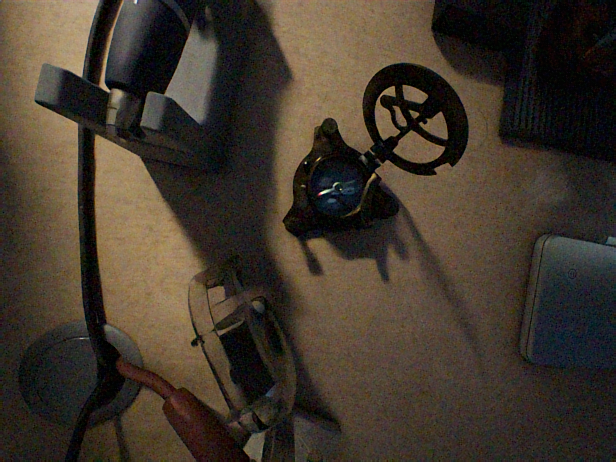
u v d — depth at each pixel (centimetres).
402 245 19.3
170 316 16.5
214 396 17.1
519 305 21.5
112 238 15.7
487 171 20.5
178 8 11.0
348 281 18.6
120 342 15.7
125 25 9.8
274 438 15.8
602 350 21.6
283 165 17.5
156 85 10.8
